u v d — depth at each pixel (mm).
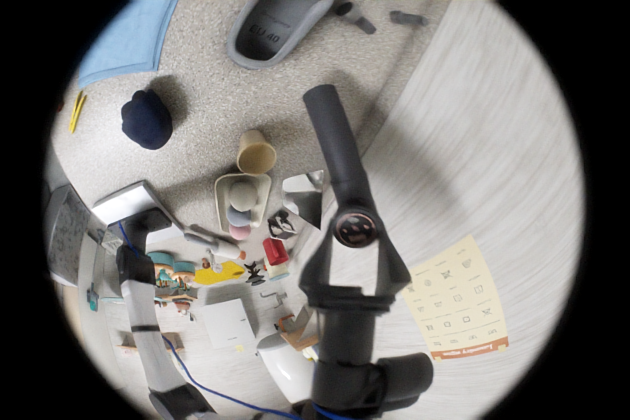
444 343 163
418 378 54
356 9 83
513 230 90
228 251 430
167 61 71
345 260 463
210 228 368
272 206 421
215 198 272
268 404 596
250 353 1002
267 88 176
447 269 197
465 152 155
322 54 157
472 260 155
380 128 286
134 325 71
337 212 158
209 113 164
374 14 102
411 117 225
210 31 73
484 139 120
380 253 159
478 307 124
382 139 294
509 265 89
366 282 390
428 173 223
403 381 57
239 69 135
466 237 168
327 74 189
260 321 1285
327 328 119
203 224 342
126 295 91
